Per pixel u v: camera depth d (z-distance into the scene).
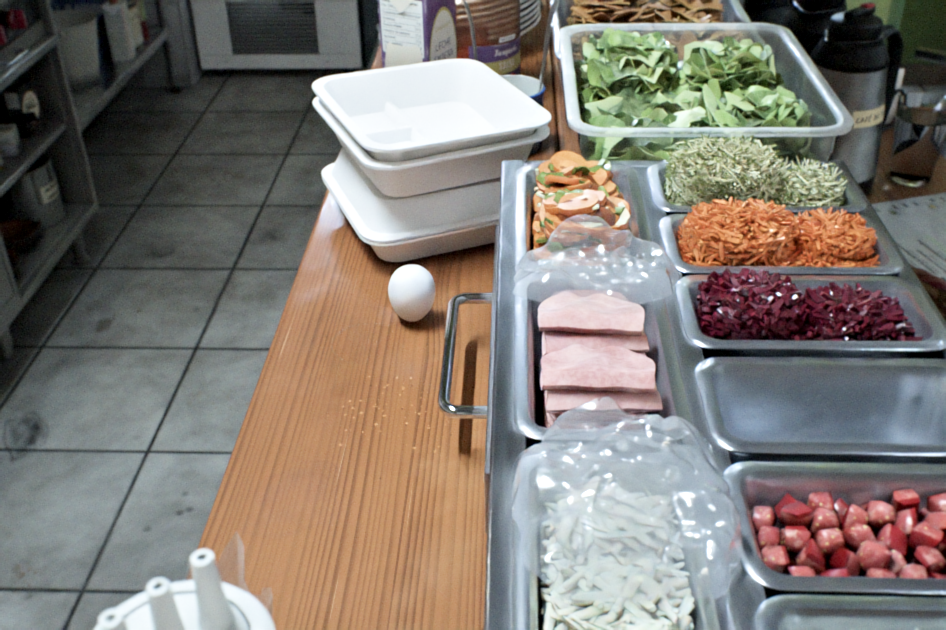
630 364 0.631
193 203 3.297
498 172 1.018
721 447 0.601
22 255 2.669
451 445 0.799
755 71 1.077
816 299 0.718
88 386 2.474
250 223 3.172
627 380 0.611
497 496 0.570
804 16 1.515
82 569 1.974
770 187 0.854
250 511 0.742
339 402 0.849
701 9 1.391
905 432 0.680
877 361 0.664
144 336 2.652
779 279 0.732
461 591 0.675
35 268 2.614
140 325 2.696
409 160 0.959
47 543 2.034
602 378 0.613
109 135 3.787
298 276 1.024
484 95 1.111
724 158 0.858
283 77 4.274
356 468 0.779
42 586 1.939
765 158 0.866
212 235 3.111
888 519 0.554
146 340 2.636
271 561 0.701
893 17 4.003
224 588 0.357
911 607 0.494
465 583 0.680
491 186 1.030
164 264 2.967
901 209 1.457
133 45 3.687
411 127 1.063
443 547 0.708
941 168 1.584
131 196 3.350
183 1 4.074
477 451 0.793
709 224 0.780
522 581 0.513
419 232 1.009
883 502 0.559
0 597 1.919
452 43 1.272
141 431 2.324
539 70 1.514
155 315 2.736
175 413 2.377
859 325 0.695
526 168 0.925
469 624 0.652
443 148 0.971
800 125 0.975
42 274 2.598
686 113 1.037
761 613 0.493
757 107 1.003
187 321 2.708
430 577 0.685
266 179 3.438
